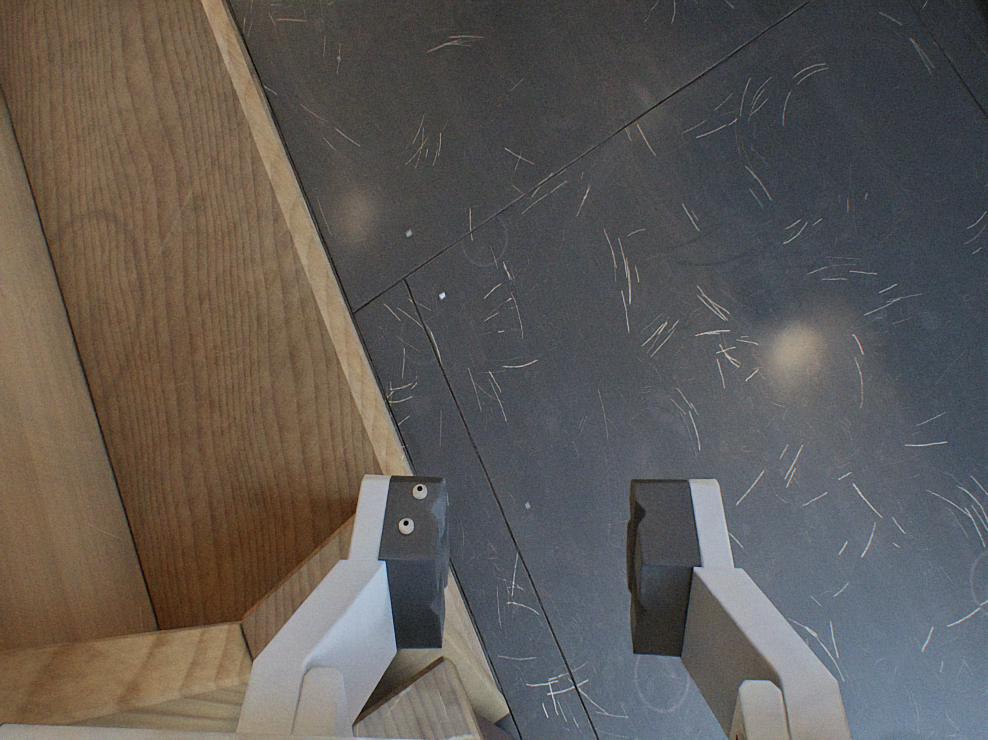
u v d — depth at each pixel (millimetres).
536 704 1152
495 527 1218
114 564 349
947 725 1100
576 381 1261
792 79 1355
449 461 1248
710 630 131
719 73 1369
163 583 354
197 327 360
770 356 1244
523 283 1308
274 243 348
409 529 139
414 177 1371
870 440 1201
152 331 370
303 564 292
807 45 1368
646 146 1348
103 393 379
